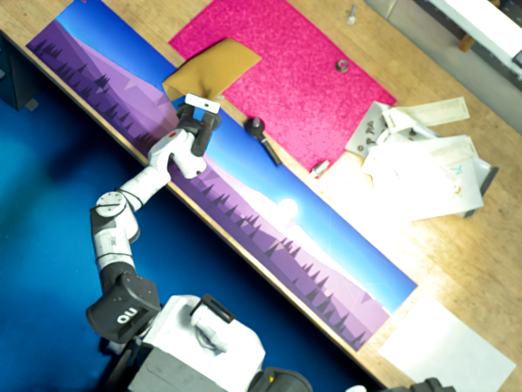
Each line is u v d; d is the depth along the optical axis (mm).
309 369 4272
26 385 4254
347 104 3593
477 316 3415
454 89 3611
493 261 3461
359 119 3580
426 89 3611
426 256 3465
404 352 3386
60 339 4301
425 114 3588
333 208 3505
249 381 2967
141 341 3023
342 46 3650
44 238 4406
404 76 3623
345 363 4279
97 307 3031
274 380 2988
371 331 3402
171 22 3672
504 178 3532
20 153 4499
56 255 4388
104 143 4511
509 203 3511
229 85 3489
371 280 3444
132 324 3023
